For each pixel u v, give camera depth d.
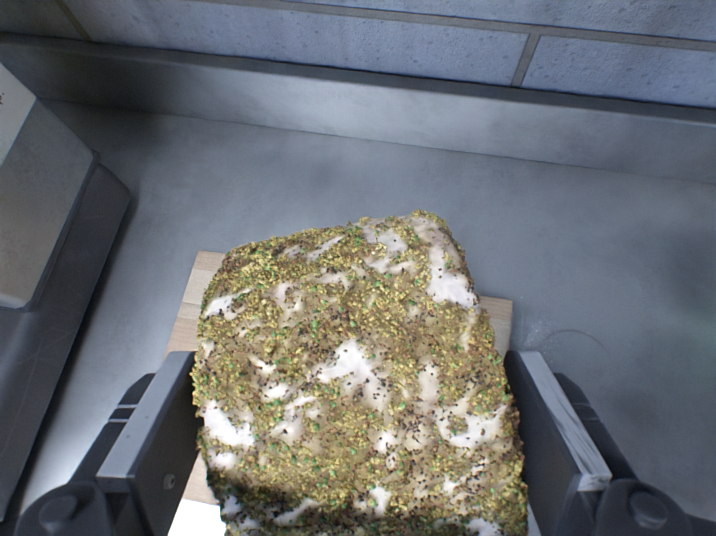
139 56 0.423
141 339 0.413
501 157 0.459
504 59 0.369
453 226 0.436
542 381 0.097
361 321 0.097
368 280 0.103
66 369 0.407
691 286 0.404
